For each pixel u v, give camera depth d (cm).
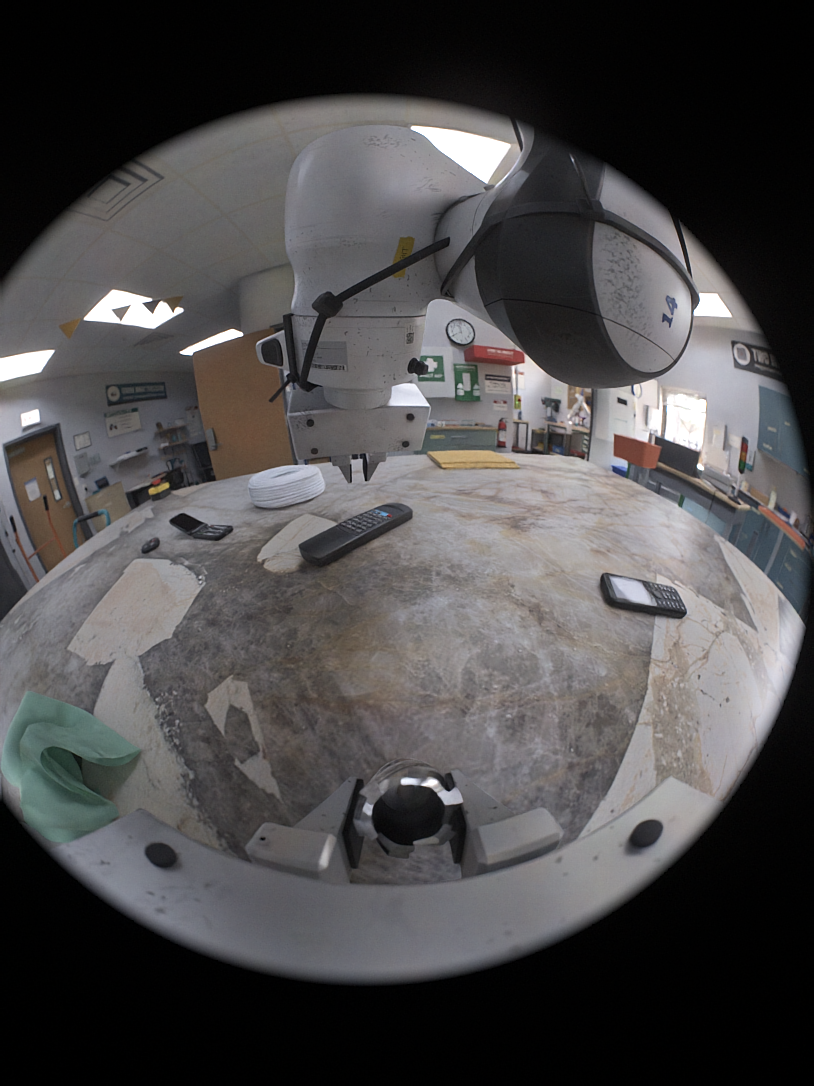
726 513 37.0
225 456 232.9
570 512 36.0
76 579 31.3
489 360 180.8
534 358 6.6
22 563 104.7
